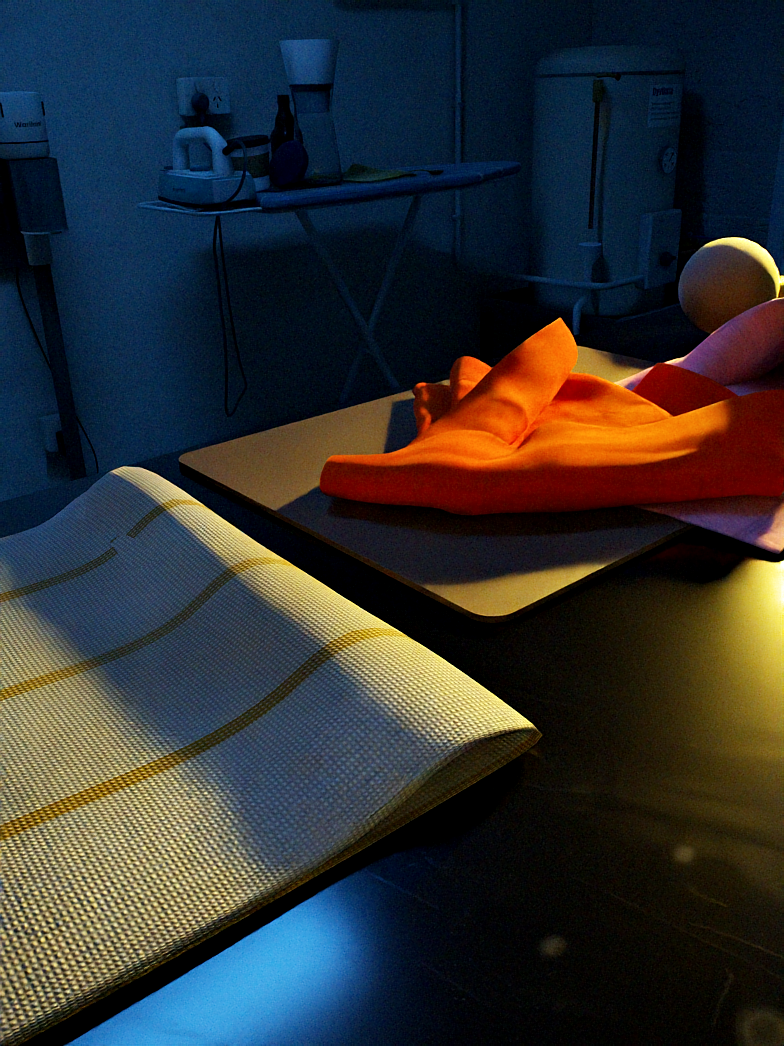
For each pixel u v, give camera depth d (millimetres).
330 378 2656
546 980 194
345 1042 183
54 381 1988
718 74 2708
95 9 1954
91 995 189
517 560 356
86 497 390
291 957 201
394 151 2577
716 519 380
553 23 2837
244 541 341
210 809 234
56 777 247
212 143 1809
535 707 278
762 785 245
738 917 207
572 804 241
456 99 2653
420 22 2511
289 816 230
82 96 1987
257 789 239
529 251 2830
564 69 2493
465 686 266
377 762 238
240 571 317
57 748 258
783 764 252
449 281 2857
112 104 2033
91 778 246
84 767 250
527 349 493
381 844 230
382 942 204
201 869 217
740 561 357
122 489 382
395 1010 189
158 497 370
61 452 2127
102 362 2187
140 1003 192
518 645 309
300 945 203
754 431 399
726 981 192
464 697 258
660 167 2557
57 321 1943
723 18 2654
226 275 2245
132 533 358
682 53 2770
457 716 248
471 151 2765
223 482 435
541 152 2638
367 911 211
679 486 385
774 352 498
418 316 2813
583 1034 183
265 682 273
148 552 346
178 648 297
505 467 383
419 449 406
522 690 286
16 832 229
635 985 192
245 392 2477
